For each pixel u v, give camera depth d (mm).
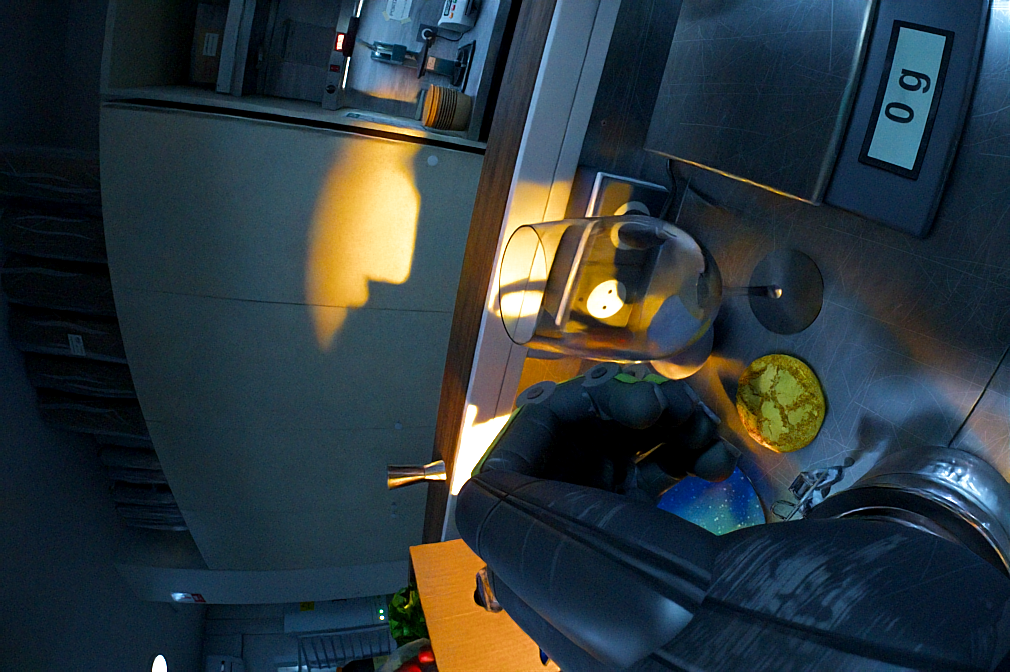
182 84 1195
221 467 1268
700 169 385
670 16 409
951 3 157
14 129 747
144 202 892
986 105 164
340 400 1410
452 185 1315
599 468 121
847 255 247
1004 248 155
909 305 204
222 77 1061
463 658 292
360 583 1870
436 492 599
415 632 346
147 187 884
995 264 159
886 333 215
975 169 172
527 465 89
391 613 363
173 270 993
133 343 982
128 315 952
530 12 411
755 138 258
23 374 823
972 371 163
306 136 1063
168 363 1062
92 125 1082
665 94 346
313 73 1455
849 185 212
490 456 90
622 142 443
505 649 312
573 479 105
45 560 691
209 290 1067
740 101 271
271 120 1022
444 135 1244
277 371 1260
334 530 1635
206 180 967
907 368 199
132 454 1155
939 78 168
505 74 460
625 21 391
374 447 1555
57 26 841
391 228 1277
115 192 838
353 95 1560
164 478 1242
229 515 1351
